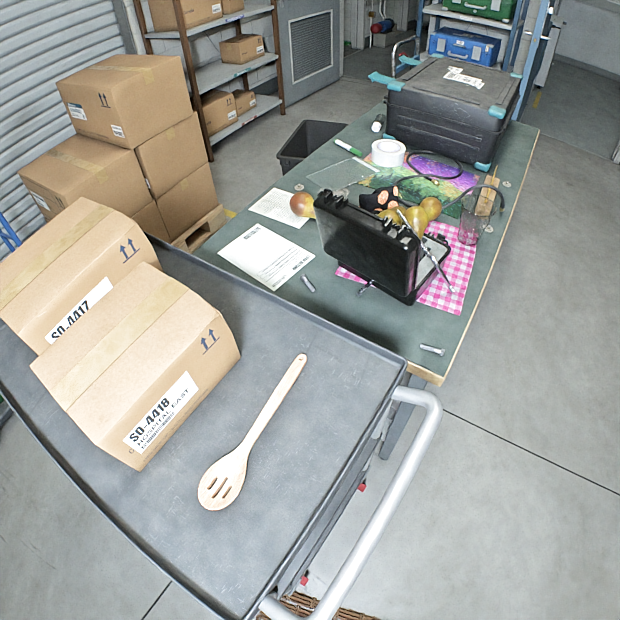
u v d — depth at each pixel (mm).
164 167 1693
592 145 2976
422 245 830
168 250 831
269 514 496
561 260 2021
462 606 1046
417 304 842
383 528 447
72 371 484
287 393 613
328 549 1200
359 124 1397
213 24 2108
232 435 571
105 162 1439
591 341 1671
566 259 2026
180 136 1685
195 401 587
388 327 807
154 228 1823
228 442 564
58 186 1358
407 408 969
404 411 991
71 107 1520
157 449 547
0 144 1668
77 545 1181
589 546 1110
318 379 627
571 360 1613
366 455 872
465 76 1213
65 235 644
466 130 1102
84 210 692
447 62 1321
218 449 557
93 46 1858
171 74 1451
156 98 1454
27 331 519
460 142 1144
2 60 1449
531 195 2421
